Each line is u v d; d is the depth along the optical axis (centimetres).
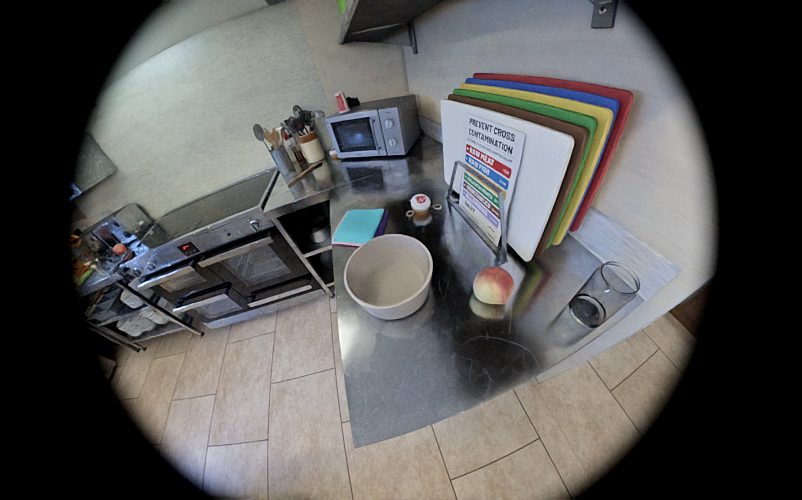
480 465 69.6
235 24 83.4
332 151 126.1
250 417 97.4
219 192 129.2
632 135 28.9
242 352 130.6
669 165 24.3
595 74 30.9
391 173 95.7
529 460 66.1
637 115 26.7
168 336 147.8
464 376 32.8
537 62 42.1
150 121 94.8
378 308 37.5
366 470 75.2
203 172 125.7
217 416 97.7
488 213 52.6
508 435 75.9
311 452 82.9
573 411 74.8
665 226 27.3
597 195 40.2
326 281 146.1
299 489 70.1
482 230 57.9
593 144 27.2
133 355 134.6
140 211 117.5
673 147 22.9
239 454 82.0
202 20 73.0
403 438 84.0
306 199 96.4
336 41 104.5
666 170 25.0
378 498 65.9
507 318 38.8
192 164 119.8
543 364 31.0
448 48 73.8
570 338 32.7
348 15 53.2
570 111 27.4
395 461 76.8
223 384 113.5
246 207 98.7
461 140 56.2
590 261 43.0
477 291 40.1
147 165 108.2
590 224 43.5
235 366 122.8
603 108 23.6
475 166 52.2
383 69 121.3
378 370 36.4
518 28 42.1
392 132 99.2
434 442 80.5
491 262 49.7
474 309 41.8
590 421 69.3
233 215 95.3
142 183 113.1
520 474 63.1
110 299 109.0
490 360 33.8
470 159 53.5
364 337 41.8
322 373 114.3
